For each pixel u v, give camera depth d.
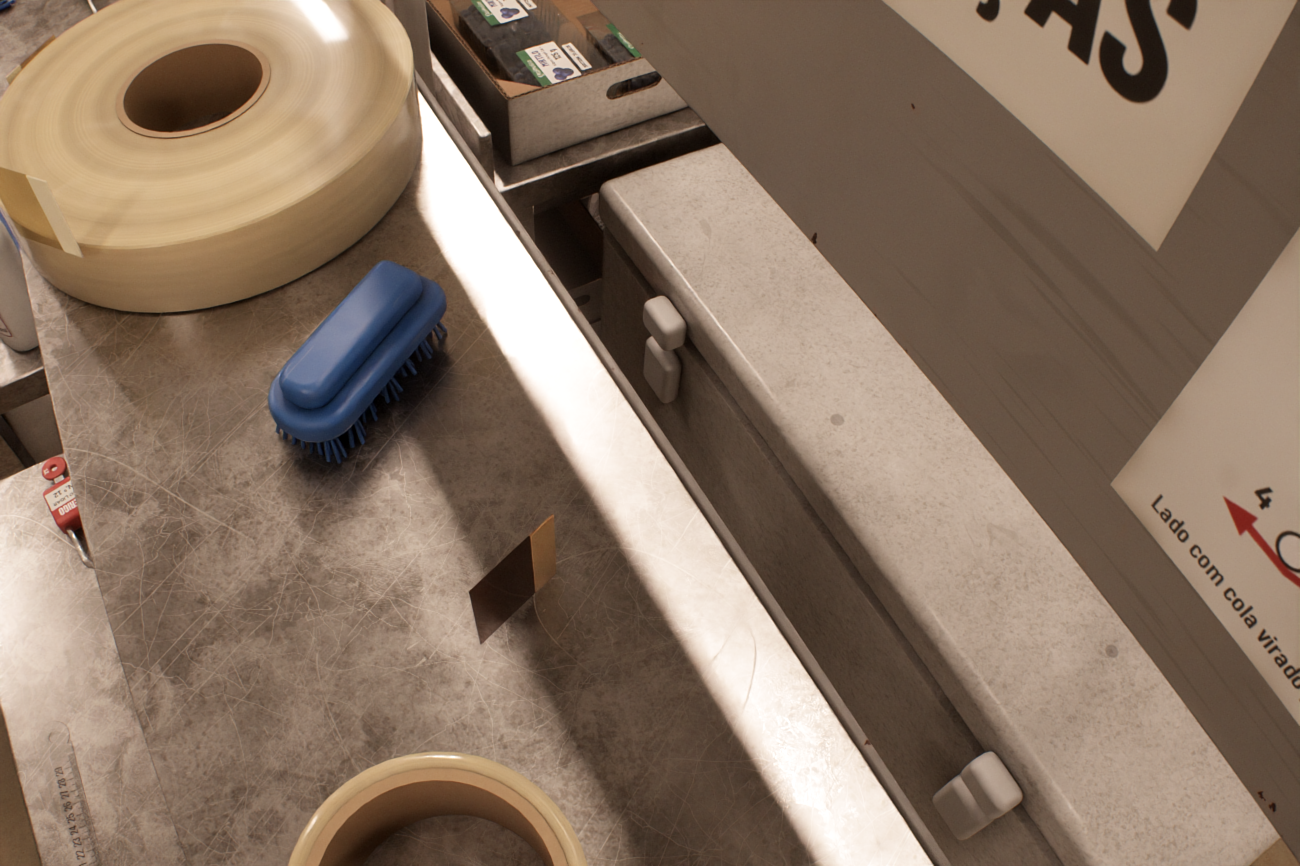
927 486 0.901
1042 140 0.195
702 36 0.298
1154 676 0.807
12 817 1.502
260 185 0.461
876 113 0.241
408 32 0.877
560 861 0.306
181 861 0.695
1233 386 0.175
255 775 0.363
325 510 0.424
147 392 0.454
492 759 0.371
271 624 0.396
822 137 0.266
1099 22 0.169
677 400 1.140
